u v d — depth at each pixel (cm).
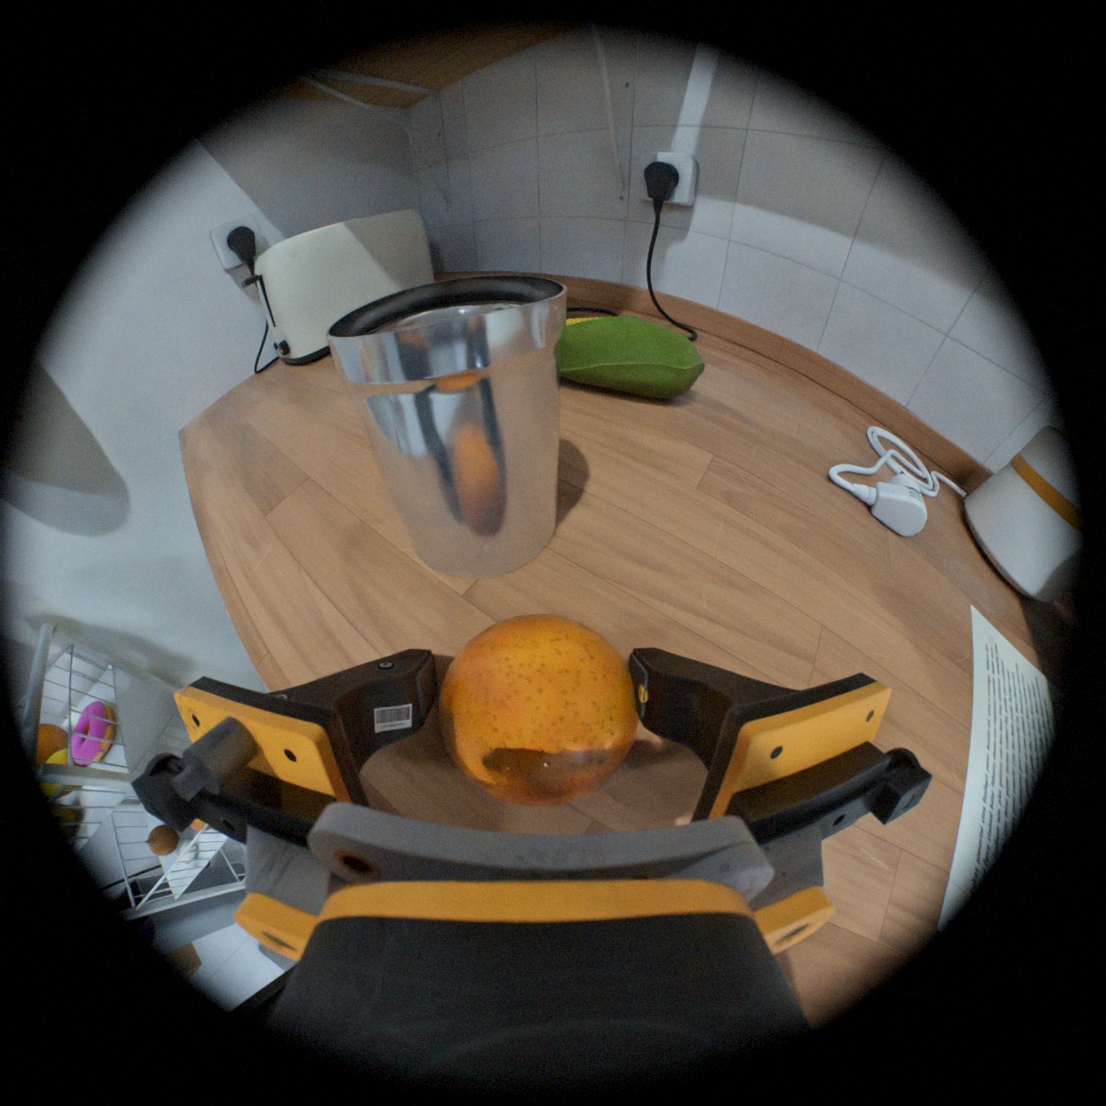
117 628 31.8
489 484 11.6
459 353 7.6
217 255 22.9
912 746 9.0
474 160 31.2
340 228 25.4
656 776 10.8
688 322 38.8
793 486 19.6
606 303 43.9
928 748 8.7
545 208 35.4
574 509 18.3
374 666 9.8
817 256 21.0
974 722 8.5
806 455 21.9
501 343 7.8
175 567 41.8
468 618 14.8
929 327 16.8
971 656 10.8
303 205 27.8
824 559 16.1
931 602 13.6
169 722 43.2
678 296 37.6
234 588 15.8
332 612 15.0
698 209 25.3
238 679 64.1
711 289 33.7
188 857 31.0
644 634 14.2
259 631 14.2
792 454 21.8
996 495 13.8
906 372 22.1
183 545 42.2
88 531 24.0
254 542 17.8
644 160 21.3
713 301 35.0
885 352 22.8
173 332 24.7
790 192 17.2
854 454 22.9
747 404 25.9
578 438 21.9
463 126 26.1
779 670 12.8
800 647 13.3
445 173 34.7
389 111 23.8
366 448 22.3
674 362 20.7
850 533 17.2
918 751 8.8
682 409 24.5
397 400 8.6
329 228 24.4
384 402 8.8
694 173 20.5
